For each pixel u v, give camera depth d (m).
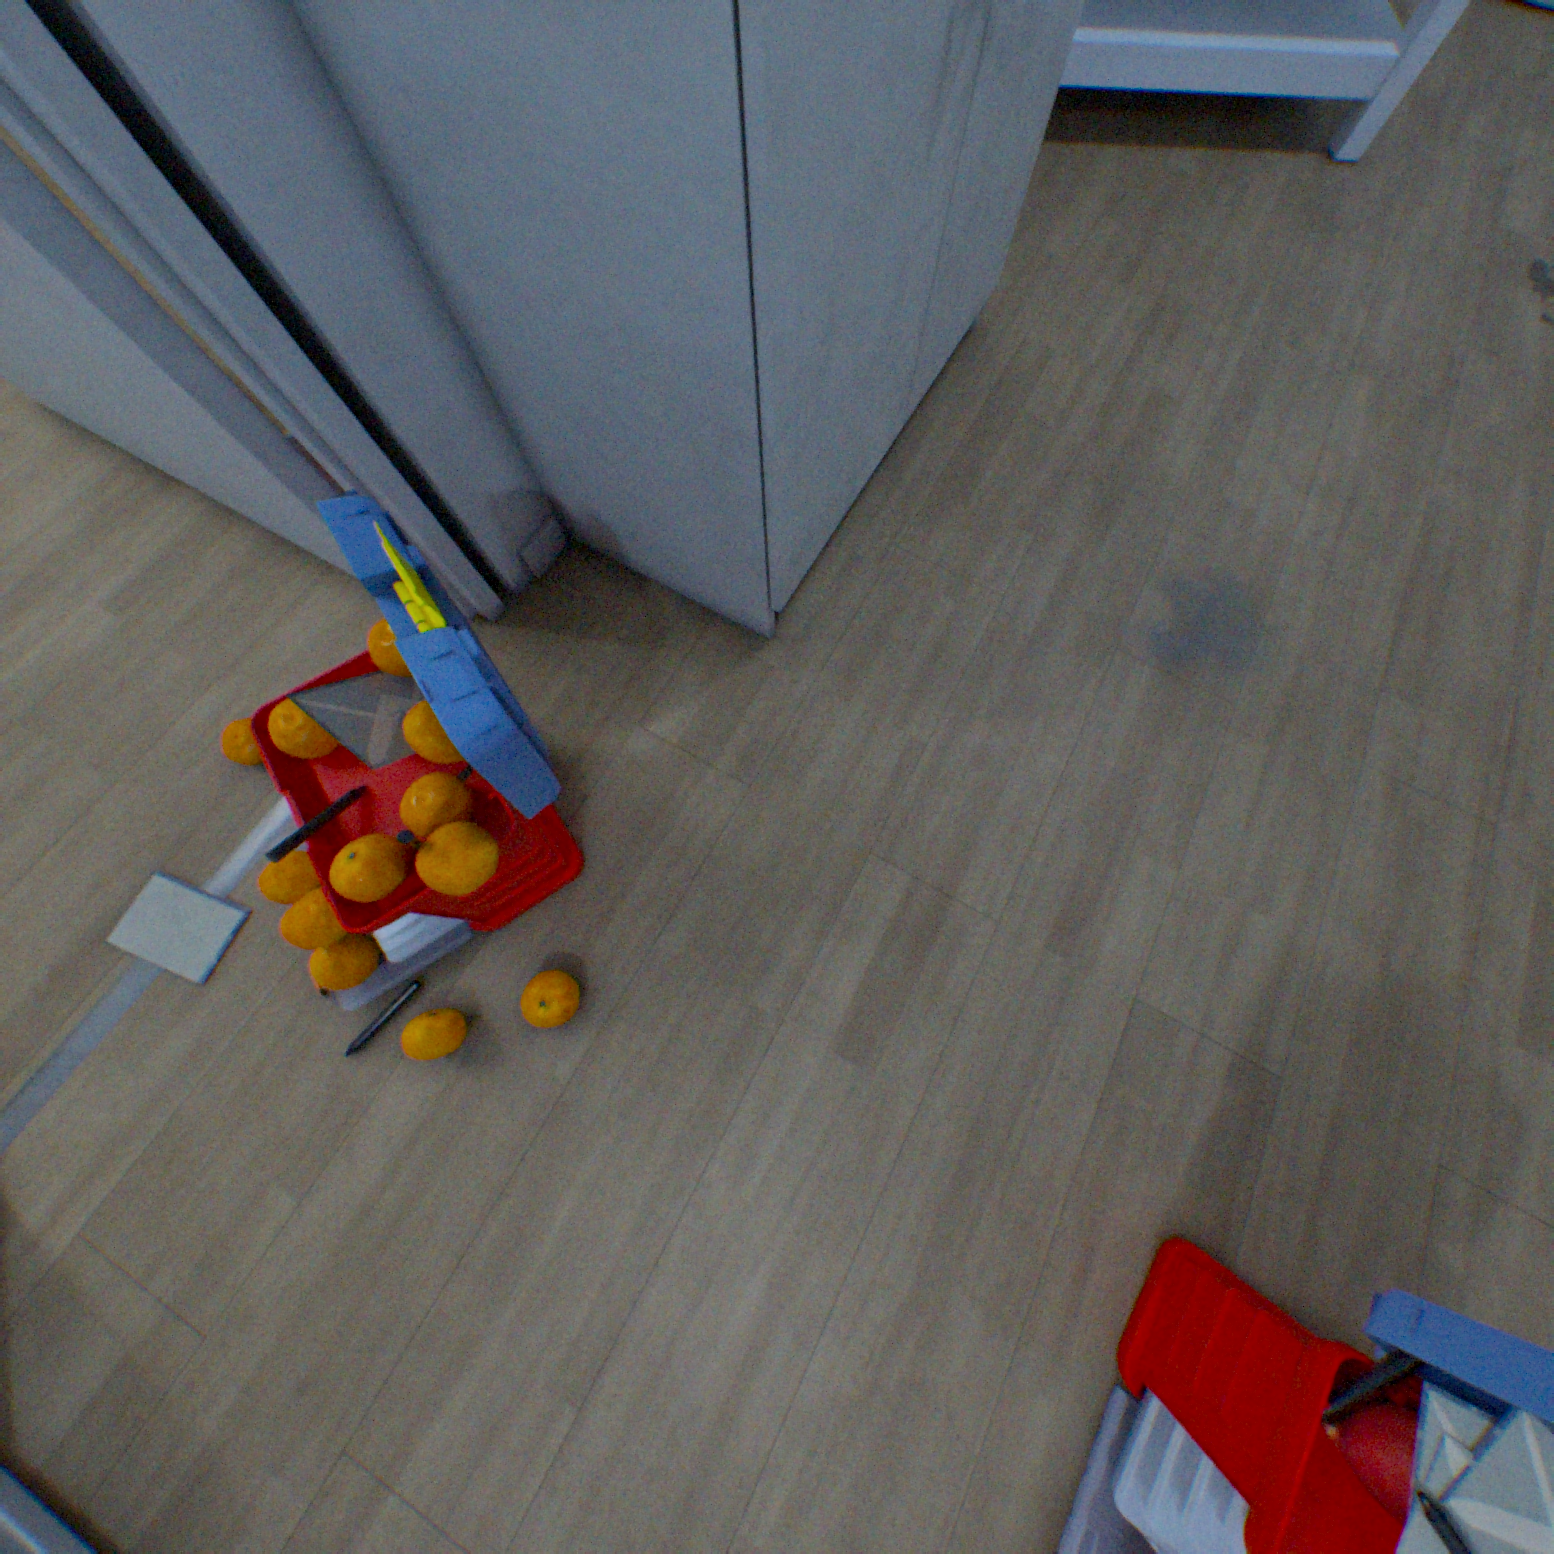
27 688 0.863
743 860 0.808
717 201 0.401
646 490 0.741
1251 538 1.004
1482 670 0.932
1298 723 0.895
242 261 0.514
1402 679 0.924
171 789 0.820
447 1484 0.598
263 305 0.500
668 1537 0.589
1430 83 1.470
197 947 0.752
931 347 0.884
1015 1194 0.690
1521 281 1.236
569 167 0.433
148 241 0.448
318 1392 0.618
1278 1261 0.675
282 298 0.533
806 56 0.355
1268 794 0.857
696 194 0.404
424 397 0.657
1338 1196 0.697
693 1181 0.687
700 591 0.901
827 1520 0.596
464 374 0.685
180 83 0.407
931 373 0.955
